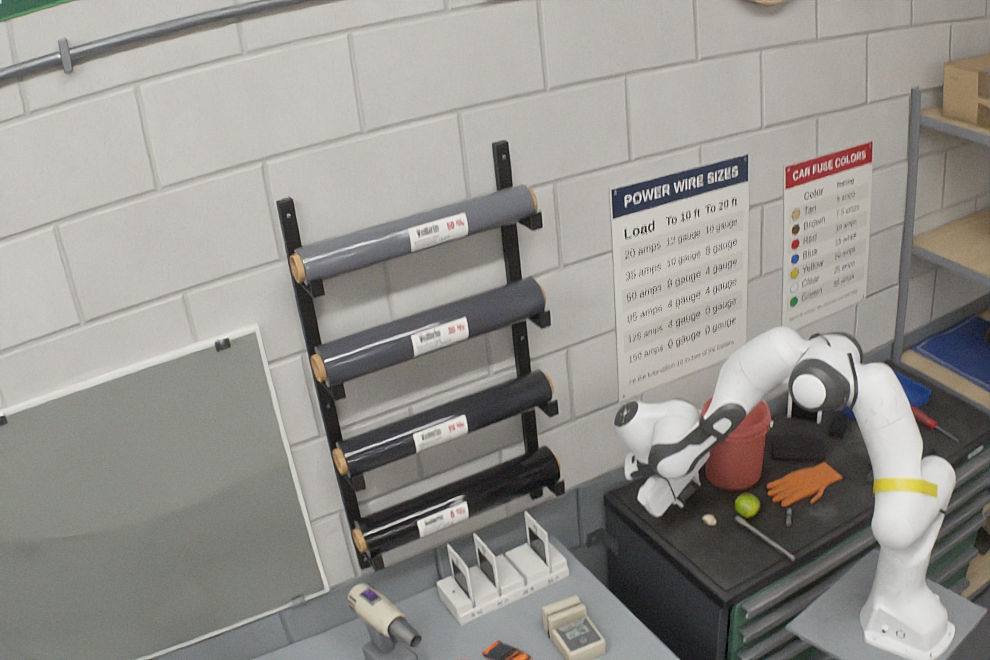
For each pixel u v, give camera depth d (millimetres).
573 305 2171
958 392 2682
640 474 2132
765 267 2445
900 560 1762
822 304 2616
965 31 2533
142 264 1636
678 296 2317
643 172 2126
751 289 2449
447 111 1830
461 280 1996
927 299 2904
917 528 1651
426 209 1891
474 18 1779
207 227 1675
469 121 1862
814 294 2581
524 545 2318
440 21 1747
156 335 1700
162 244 1642
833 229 2523
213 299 1734
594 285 2179
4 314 1528
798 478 2365
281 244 1763
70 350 1620
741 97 2187
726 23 2082
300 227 1770
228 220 1691
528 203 1871
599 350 2262
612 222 2130
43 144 1459
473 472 2212
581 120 1991
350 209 1808
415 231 1773
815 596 2184
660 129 2104
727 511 2306
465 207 1822
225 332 1771
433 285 1967
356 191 1800
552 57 1898
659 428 2001
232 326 1774
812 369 1687
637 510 2349
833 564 2166
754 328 2512
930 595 1815
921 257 2667
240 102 1616
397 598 2246
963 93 2371
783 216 2406
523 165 1964
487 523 2296
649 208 2167
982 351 2866
